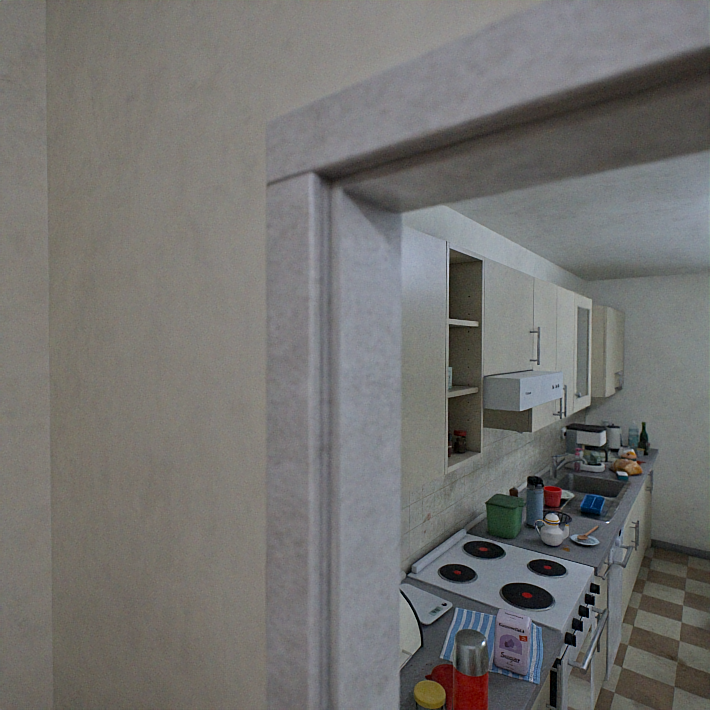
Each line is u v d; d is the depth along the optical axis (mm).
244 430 523
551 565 1957
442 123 350
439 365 1387
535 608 1637
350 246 461
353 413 469
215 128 547
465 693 1032
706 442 4026
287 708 463
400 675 1314
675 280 4144
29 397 846
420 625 1440
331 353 455
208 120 555
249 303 514
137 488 673
